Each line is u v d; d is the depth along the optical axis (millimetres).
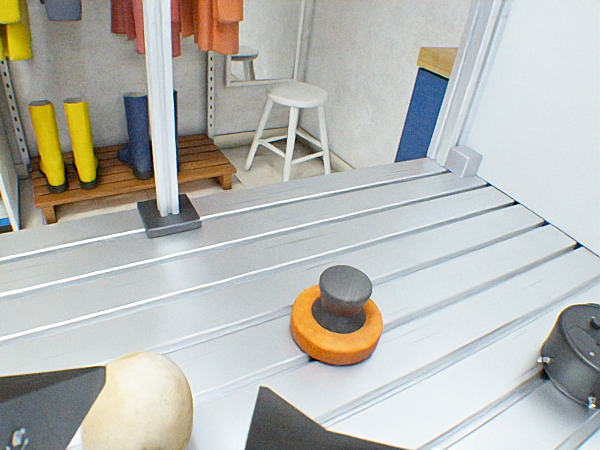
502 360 362
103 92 1885
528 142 572
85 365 315
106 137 2011
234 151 2352
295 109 1852
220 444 279
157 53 363
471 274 457
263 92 2303
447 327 389
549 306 445
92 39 1735
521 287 448
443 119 650
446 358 365
